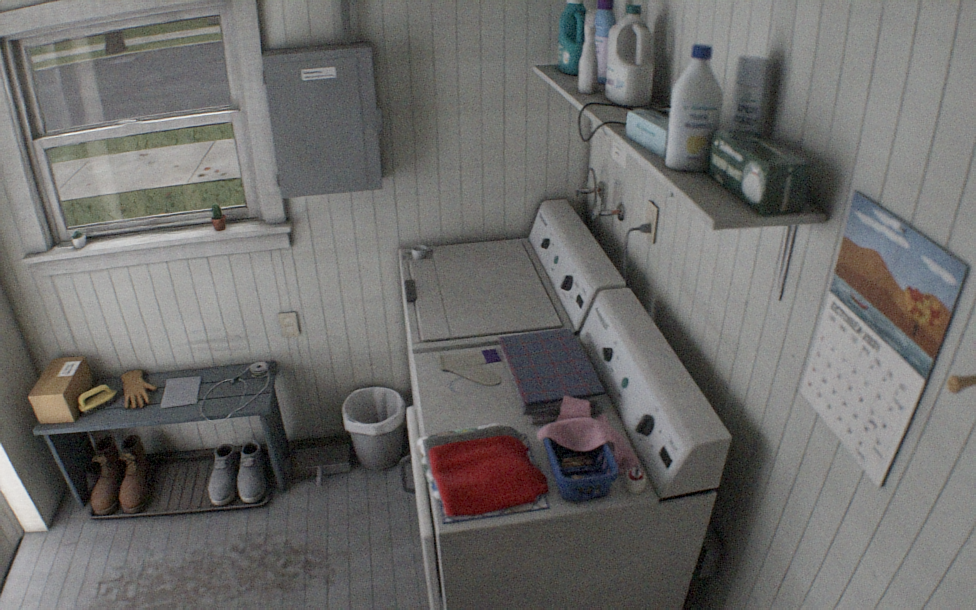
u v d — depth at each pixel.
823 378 1.201
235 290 2.545
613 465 1.468
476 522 1.431
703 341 1.730
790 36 1.175
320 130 2.173
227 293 2.544
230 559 2.399
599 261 2.133
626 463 1.560
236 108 2.267
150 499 2.635
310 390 2.856
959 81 0.789
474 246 2.563
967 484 0.849
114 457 2.643
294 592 2.286
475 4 2.160
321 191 2.287
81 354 2.549
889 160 0.966
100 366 2.596
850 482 1.143
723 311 1.603
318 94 2.109
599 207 2.480
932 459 0.925
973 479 0.837
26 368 2.452
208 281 2.502
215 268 2.480
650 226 1.979
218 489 2.597
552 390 1.727
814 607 1.269
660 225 1.934
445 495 1.446
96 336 2.522
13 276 2.311
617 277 2.043
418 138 2.374
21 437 2.345
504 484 1.489
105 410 2.429
